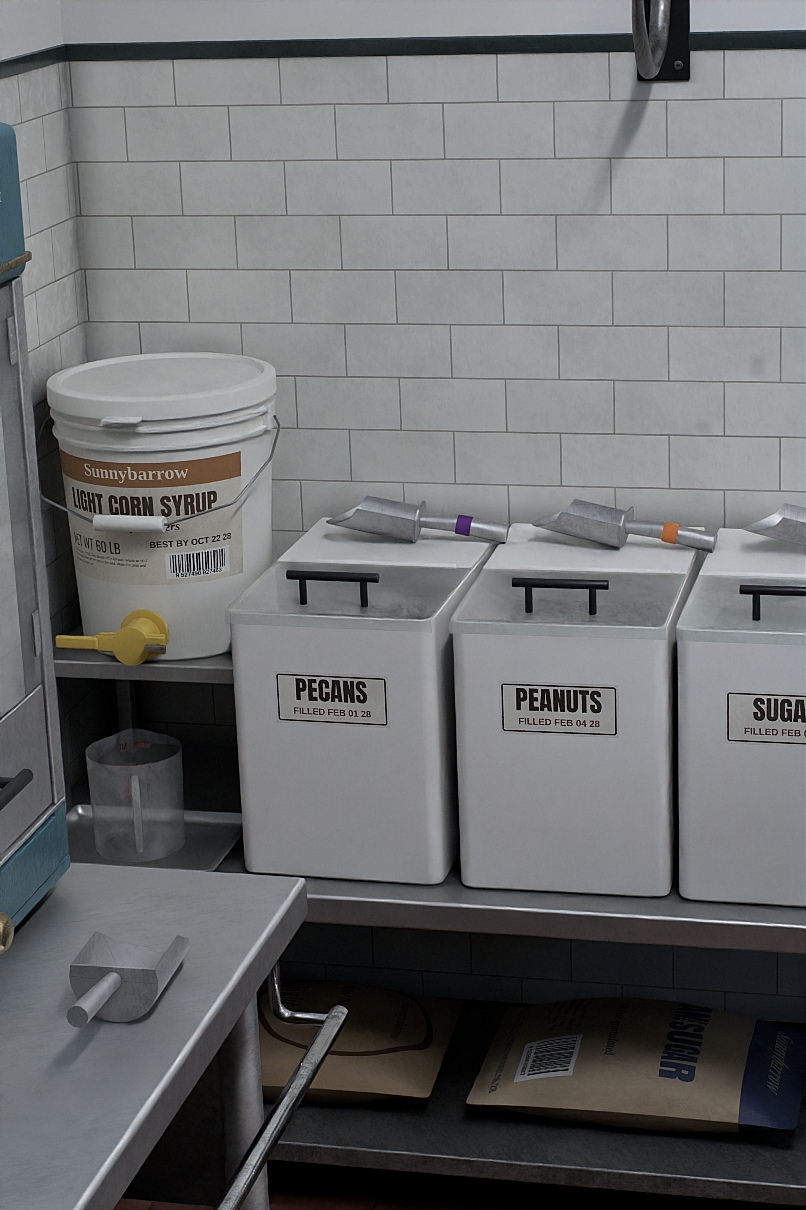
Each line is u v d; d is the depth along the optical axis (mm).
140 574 3448
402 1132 3492
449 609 3307
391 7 3477
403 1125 3510
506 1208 3524
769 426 3526
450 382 3614
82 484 3449
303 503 3720
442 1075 3644
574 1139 3455
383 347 3622
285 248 3613
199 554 3444
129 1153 1909
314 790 3329
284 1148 3482
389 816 3313
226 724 3854
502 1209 3522
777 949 3188
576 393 3576
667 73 3411
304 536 3594
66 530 3676
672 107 3429
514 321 3566
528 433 3609
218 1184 2457
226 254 3636
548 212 3510
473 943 3866
